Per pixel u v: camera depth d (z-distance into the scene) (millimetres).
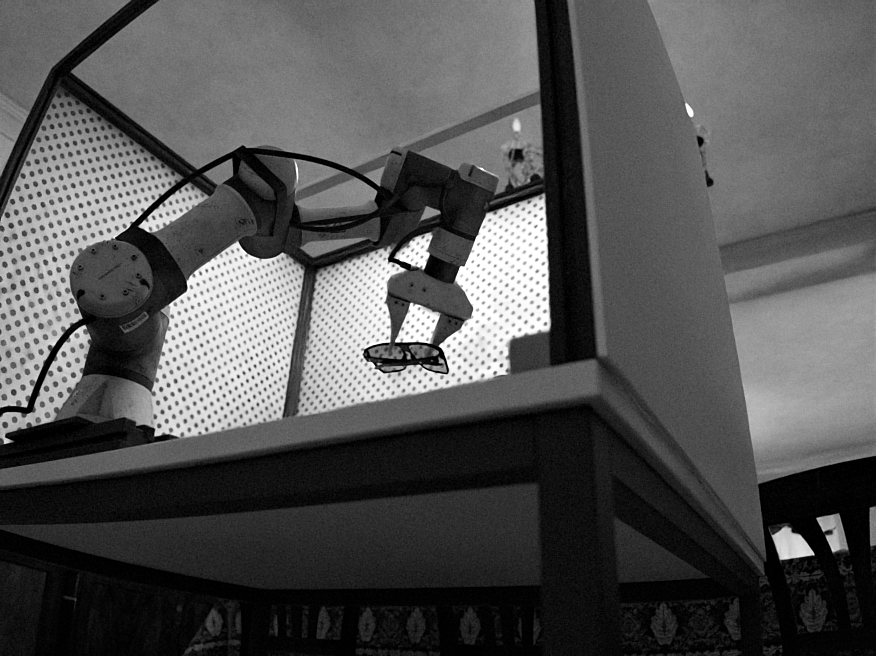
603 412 400
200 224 786
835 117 3070
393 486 446
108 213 1501
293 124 3365
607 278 421
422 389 1680
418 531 794
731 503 768
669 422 510
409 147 1633
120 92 3178
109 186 1516
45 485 684
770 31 2667
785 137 3247
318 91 3160
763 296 4370
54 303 1339
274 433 506
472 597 1335
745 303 4777
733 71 2903
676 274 713
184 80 3113
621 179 534
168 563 1255
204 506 537
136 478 595
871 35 2602
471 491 599
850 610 1318
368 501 655
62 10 2691
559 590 352
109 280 701
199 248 784
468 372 1624
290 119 3334
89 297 687
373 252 1997
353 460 466
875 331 5054
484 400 415
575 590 348
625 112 628
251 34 2865
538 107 3191
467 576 1186
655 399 480
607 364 393
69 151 1429
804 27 2616
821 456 7999
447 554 954
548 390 393
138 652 2846
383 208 858
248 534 872
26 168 1323
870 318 4868
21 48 2874
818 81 2879
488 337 1635
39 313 1304
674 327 627
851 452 7808
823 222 3841
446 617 1611
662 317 577
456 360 1659
